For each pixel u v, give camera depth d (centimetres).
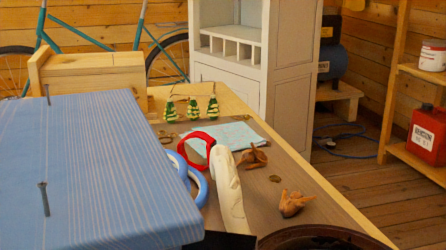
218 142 89.1
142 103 100.5
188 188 69.4
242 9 230.9
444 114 197.5
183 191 31.8
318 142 244.2
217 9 226.1
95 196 31.1
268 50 177.4
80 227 27.6
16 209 29.5
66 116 46.3
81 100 51.4
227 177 57.1
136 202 30.4
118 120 45.2
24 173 34.4
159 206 29.9
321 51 266.6
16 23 244.9
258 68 186.7
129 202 30.4
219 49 217.5
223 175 57.5
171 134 93.4
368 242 57.3
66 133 42.0
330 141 246.4
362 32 280.2
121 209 29.5
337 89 277.4
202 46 226.2
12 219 28.4
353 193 196.3
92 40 228.4
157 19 266.9
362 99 288.1
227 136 92.0
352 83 297.5
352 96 271.6
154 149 38.6
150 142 40.0
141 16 231.5
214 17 226.4
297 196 65.7
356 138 254.6
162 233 27.8
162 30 270.3
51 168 35.2
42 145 39.4
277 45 179.9
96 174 34.2
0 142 40.0
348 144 246.5
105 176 33.9
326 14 262.6
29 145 39.4
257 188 72.6
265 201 68.8
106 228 27.5
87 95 53.2
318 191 71.7
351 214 65.6
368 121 280.3
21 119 45.5
